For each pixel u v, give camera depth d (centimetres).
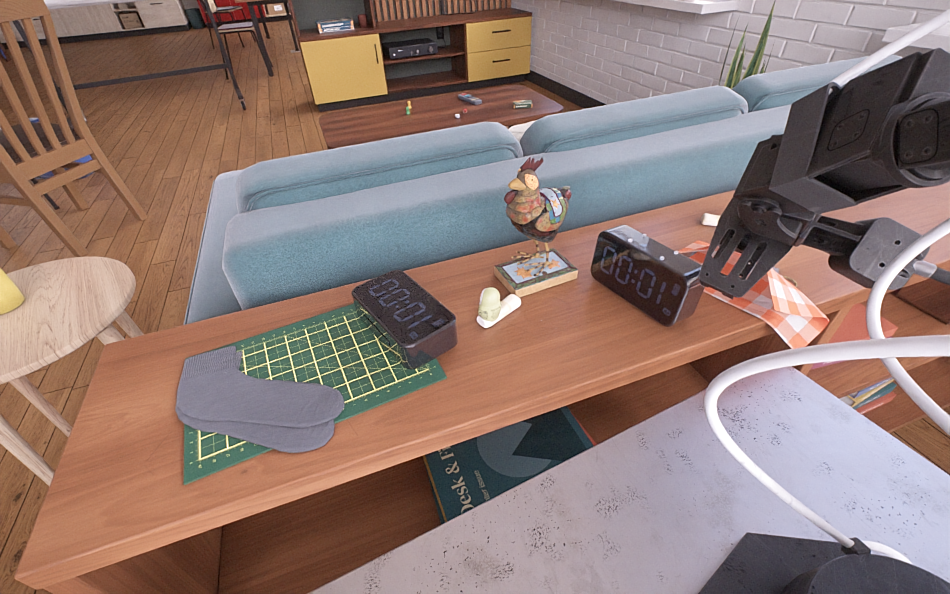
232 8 619.1
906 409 116.1
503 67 398.4
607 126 82.1
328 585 37.2
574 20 332.5
